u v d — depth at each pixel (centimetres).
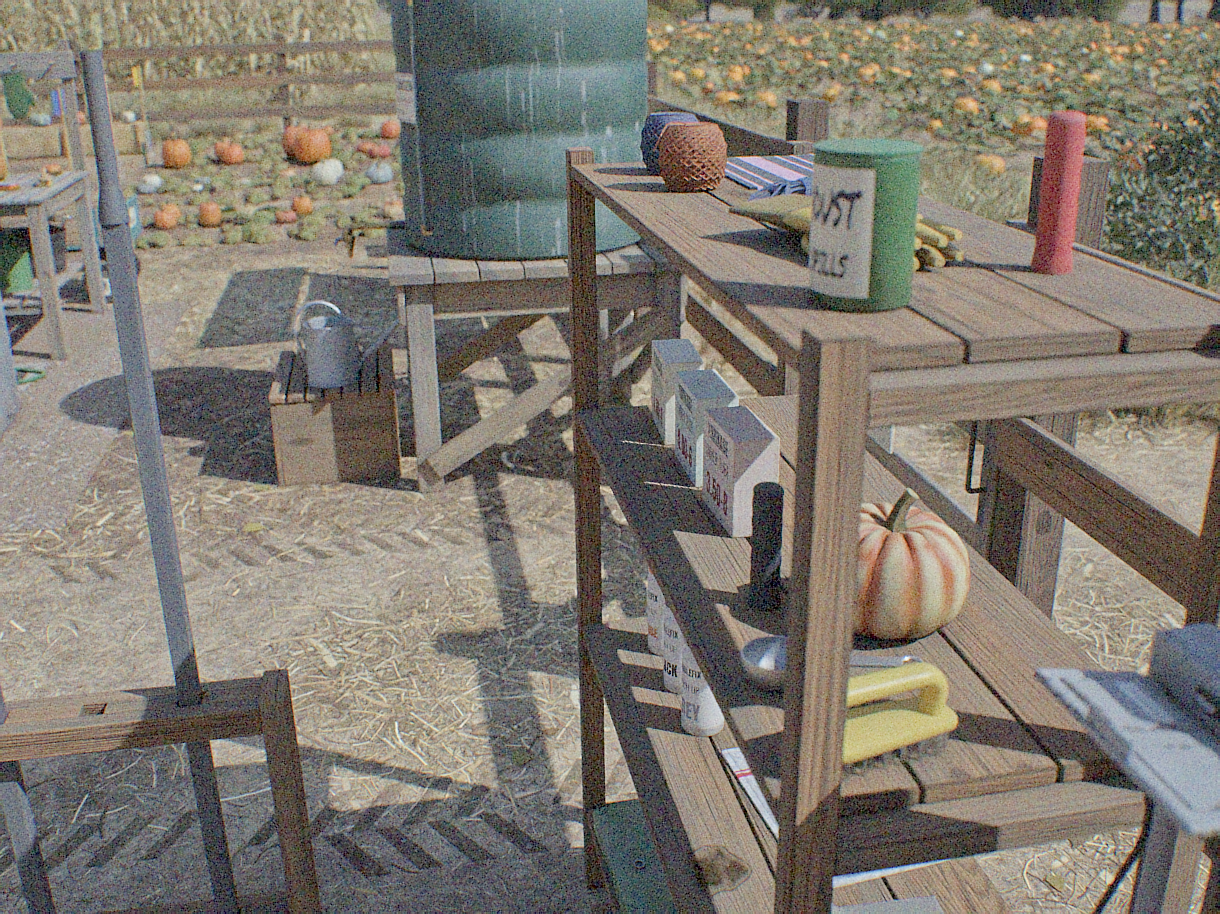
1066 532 387.1
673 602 135.2
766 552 130.1
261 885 235.0
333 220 899.3
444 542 384.8
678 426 173.8
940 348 88.0
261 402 520.5
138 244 849.8
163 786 265.1
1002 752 107.2
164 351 598.8
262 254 826.3
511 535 389.4
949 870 150.6
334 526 397.1
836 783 95.0
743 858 153.5
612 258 409.1
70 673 310.3
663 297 415.2
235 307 683.3
